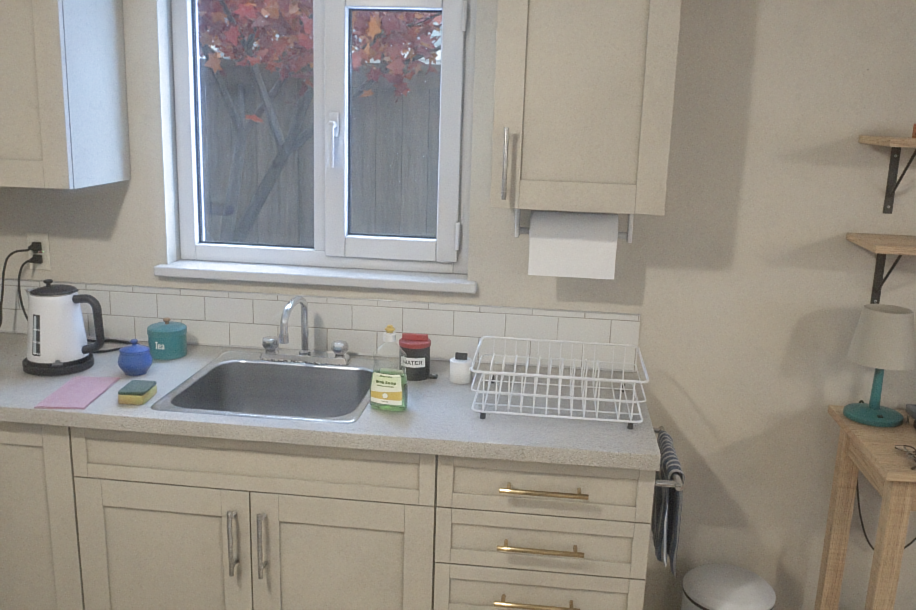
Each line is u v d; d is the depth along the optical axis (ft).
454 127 8.126
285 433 6.553
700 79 7.592
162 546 7.074
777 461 8.279
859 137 7.527
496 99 6.763
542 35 6.644
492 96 7.823
